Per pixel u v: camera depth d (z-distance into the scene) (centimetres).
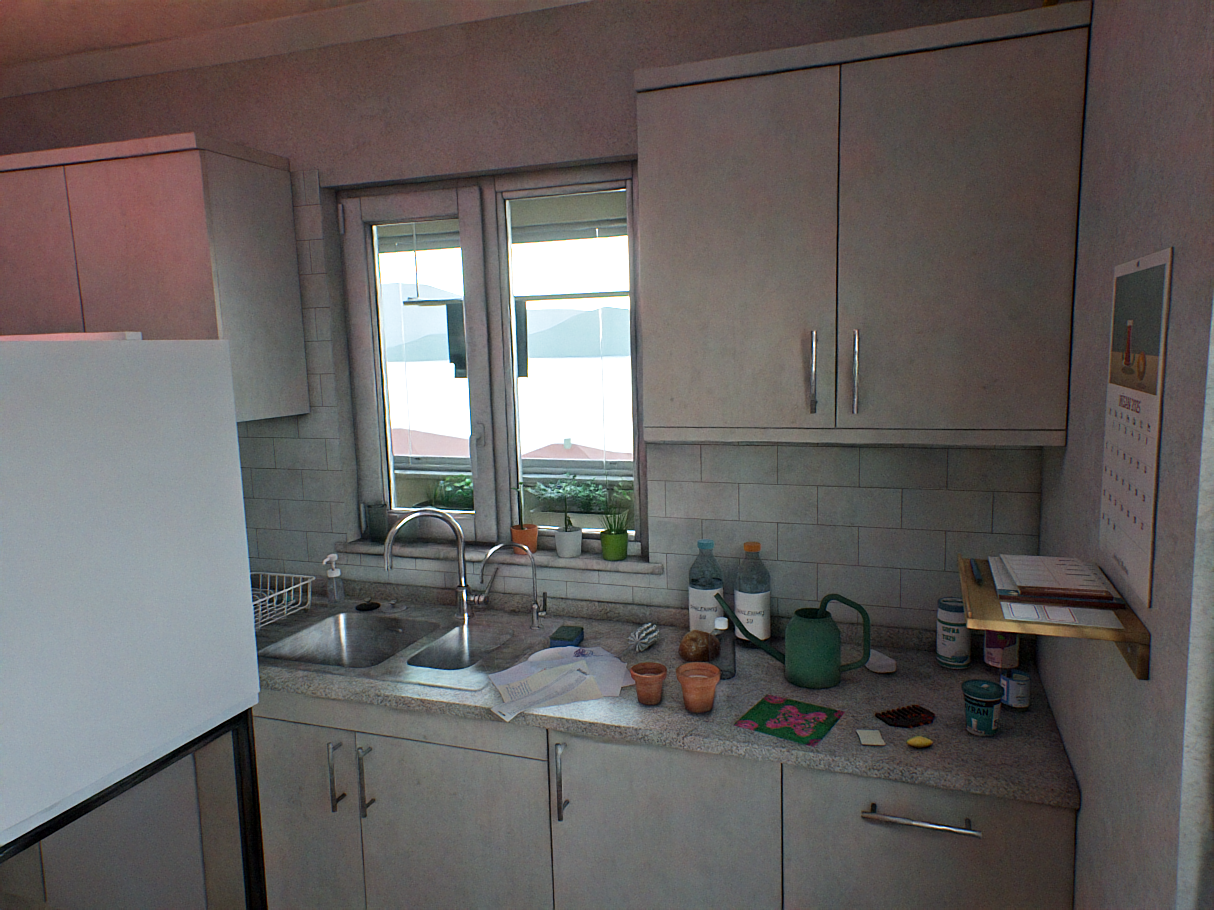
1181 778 89.4
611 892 180.5
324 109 245.9
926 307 166.3
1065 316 158.4
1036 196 157.3
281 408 250.5
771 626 219.0
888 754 156.6
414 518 230.5
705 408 184.5
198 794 220.1
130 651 161.3
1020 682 171.2
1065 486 162.3
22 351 141.2
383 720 195.3
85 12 234.7
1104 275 132.1
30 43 257.5
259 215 241.1
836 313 172.9
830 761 156.8
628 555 238.5
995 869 152.2
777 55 168.3
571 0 215.7
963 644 193.7
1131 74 119.2
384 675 200.1
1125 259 118.6
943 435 168.5
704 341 182.5
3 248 250.5
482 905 192.7
